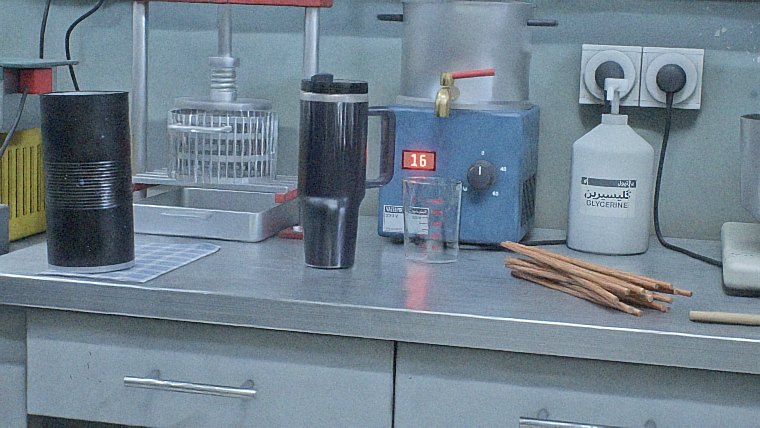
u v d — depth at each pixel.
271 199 1.966
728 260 1.549
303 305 1.429
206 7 2.085
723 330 1.359
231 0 1.824
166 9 2.101
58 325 1.523
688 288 1.573
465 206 1.769
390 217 1.795
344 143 1.575
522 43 1.786
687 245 1.885
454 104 1.758
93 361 1.519
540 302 1.463
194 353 1.489
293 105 2.073
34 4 2.152
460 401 1.424
